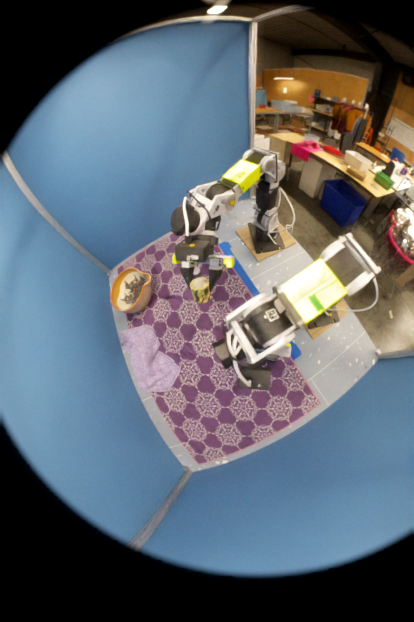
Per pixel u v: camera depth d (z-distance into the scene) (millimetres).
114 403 311
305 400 478
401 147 3159
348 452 205
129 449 226
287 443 372
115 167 327
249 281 646
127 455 201
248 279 649
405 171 1123
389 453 130
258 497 166
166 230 724
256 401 478
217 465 364
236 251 700
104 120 155
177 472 294
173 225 320
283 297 238
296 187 2286
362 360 529
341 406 414
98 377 312
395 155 2082
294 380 507
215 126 411
